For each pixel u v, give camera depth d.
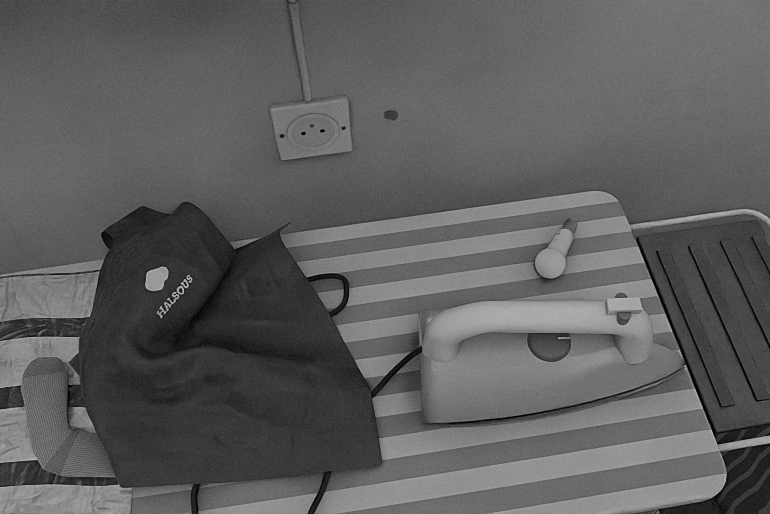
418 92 0.794
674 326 0.822
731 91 0.867
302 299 0.802
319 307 0.806
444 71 0.774
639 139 0.919
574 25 0.747
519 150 0.902
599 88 0.830
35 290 0.852
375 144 0.854
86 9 0.647
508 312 0.655
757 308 0.827
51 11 0.643
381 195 0.937
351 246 0.872
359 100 0.791
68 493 0.723
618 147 0.926
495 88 0.806
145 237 0.779
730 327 0.815
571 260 0.851
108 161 0.812
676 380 0.767
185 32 0.684
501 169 0.929
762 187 1.053
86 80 0.713
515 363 0.702
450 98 0.809
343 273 0.852
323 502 0.712
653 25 0.762
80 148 0.789
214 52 0.709
